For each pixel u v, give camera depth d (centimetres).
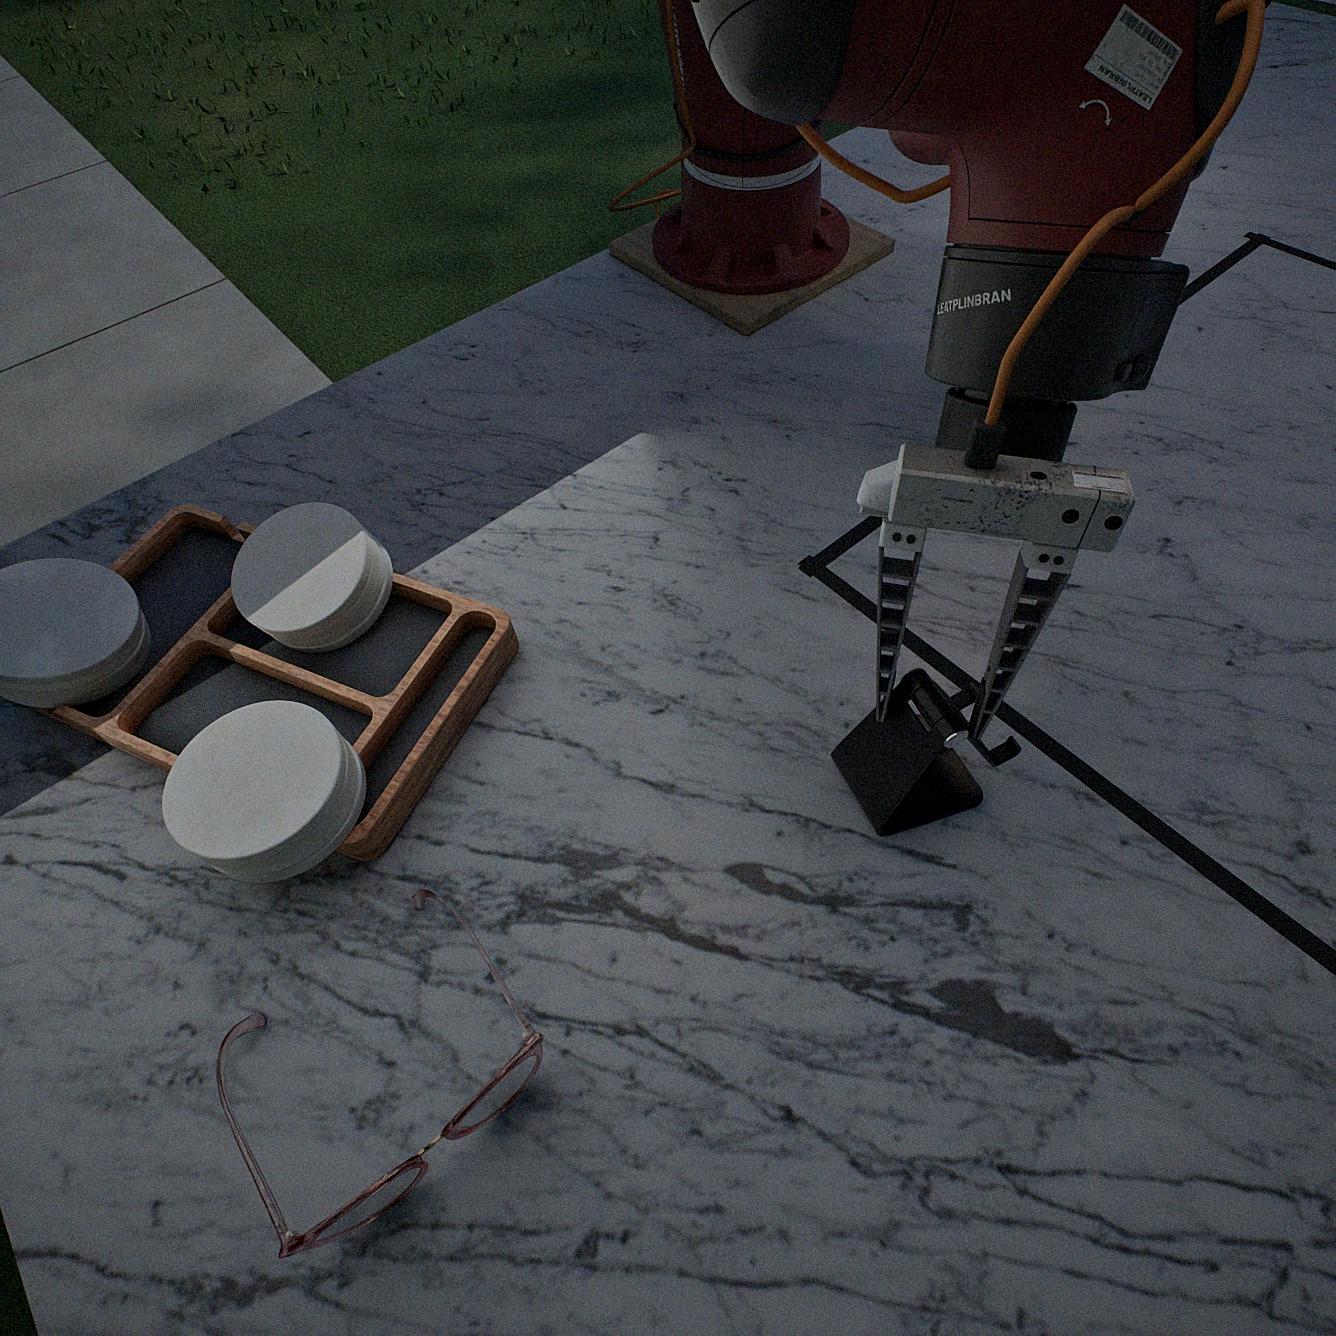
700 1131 39.8
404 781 48.2
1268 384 68.9
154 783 52.4
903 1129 39.4
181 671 55.1
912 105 25.8
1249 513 60.8
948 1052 41.3
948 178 31.3
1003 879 46.1
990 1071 40.7
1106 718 51.6
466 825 49.7
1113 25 24.5
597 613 58.5
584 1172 39.1
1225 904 44.7
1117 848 46.8
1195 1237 36.5
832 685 54.1
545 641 57.3
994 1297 35.6
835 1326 35.3
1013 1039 41.4
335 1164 39.8
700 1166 39.0
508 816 49.9
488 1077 41.7
